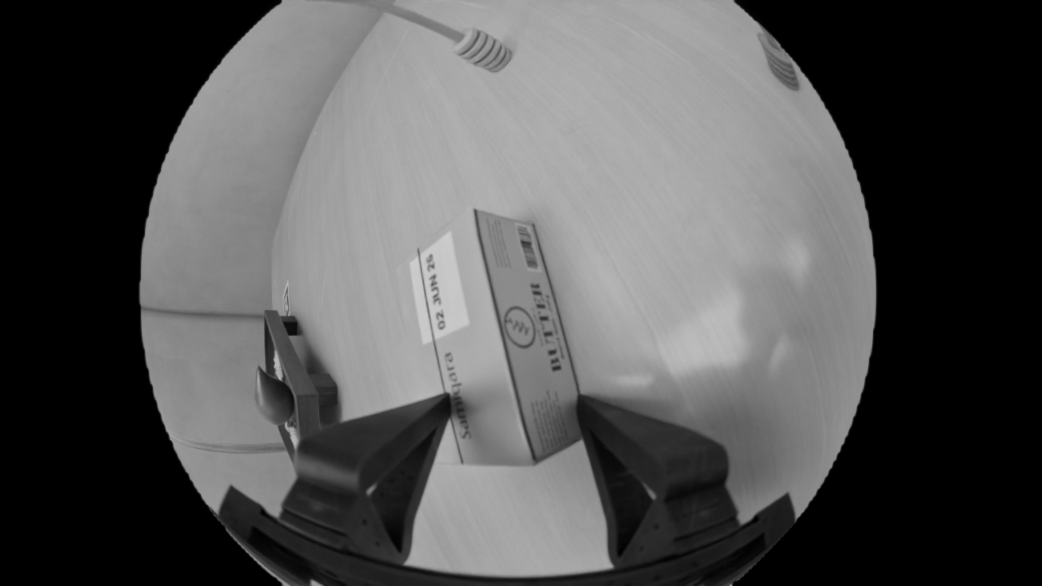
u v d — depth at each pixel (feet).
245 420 3.327
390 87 0.988
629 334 0.427
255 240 3.074
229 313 3.843
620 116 0.435
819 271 0.247
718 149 0.339
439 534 0.705
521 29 0.575
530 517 0.516
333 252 1.193
